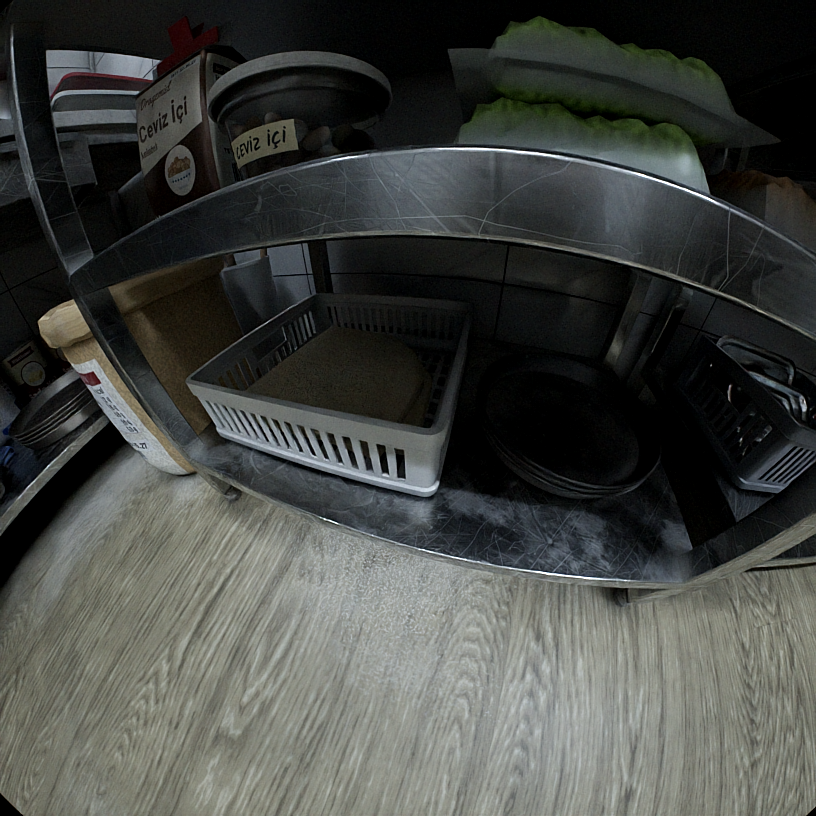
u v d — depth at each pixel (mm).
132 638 225
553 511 299
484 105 86
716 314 438
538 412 412
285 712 207
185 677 209
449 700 235
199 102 120
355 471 326
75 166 202
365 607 341
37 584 207
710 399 333
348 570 388
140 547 357
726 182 79
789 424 168
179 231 88
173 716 157
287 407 268
